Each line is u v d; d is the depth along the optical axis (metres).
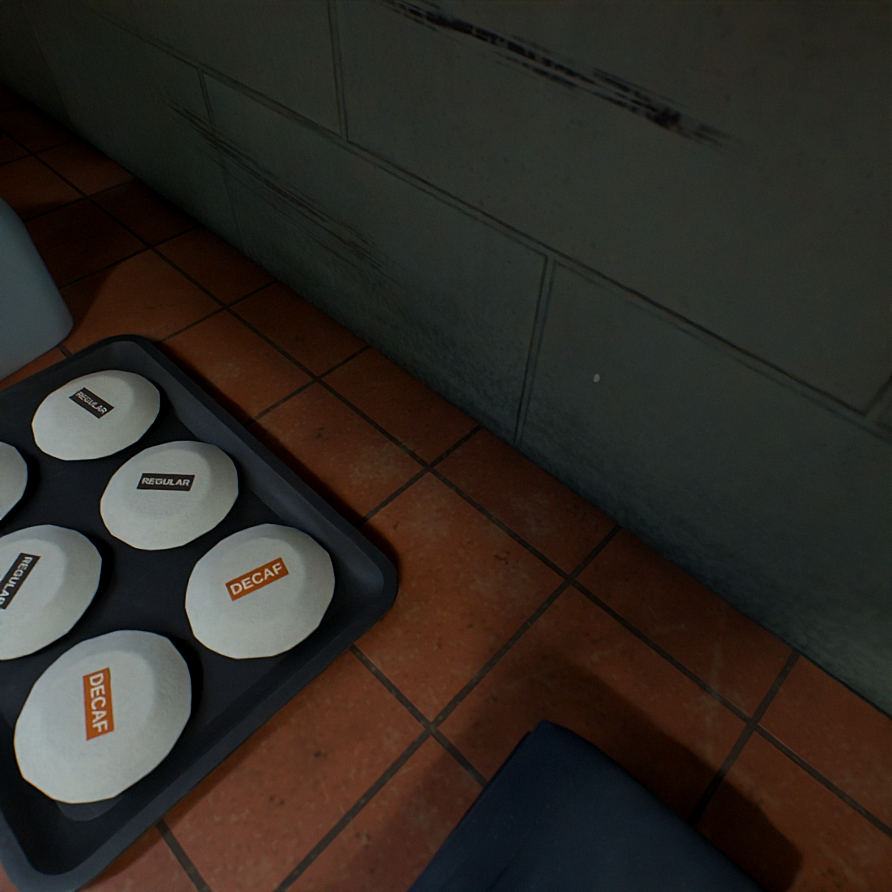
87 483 0.534
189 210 0.783
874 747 0.423
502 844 0.325
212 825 0.385
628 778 0.348
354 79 0.452
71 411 0.552
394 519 0.524
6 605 0.439
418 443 0.575
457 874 0.317
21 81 0.952
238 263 0.735
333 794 0.397
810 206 0.290
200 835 0.382
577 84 0.337
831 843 0.387
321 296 0.667
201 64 0.581
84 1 0.671
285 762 0.408
